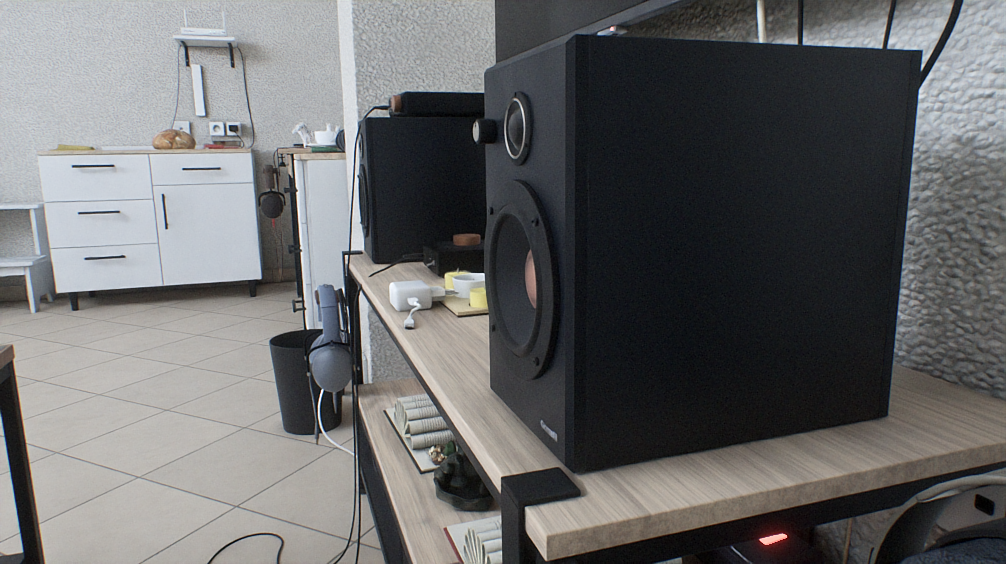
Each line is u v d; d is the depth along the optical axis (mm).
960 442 446
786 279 435
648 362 411
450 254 1044
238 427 1814
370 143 1155
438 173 1199
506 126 454
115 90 3467
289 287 3718
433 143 1187
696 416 430
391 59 1556
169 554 1239
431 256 1080
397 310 835
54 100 3390
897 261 464
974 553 216
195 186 3247
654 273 401
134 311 3194
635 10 817
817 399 462
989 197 548
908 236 621
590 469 411
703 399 430
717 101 395
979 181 555
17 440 998
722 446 445
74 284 3154
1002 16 528
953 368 589
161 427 1821
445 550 812
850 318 459
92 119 3456
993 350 554
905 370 591
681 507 371
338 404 1799
